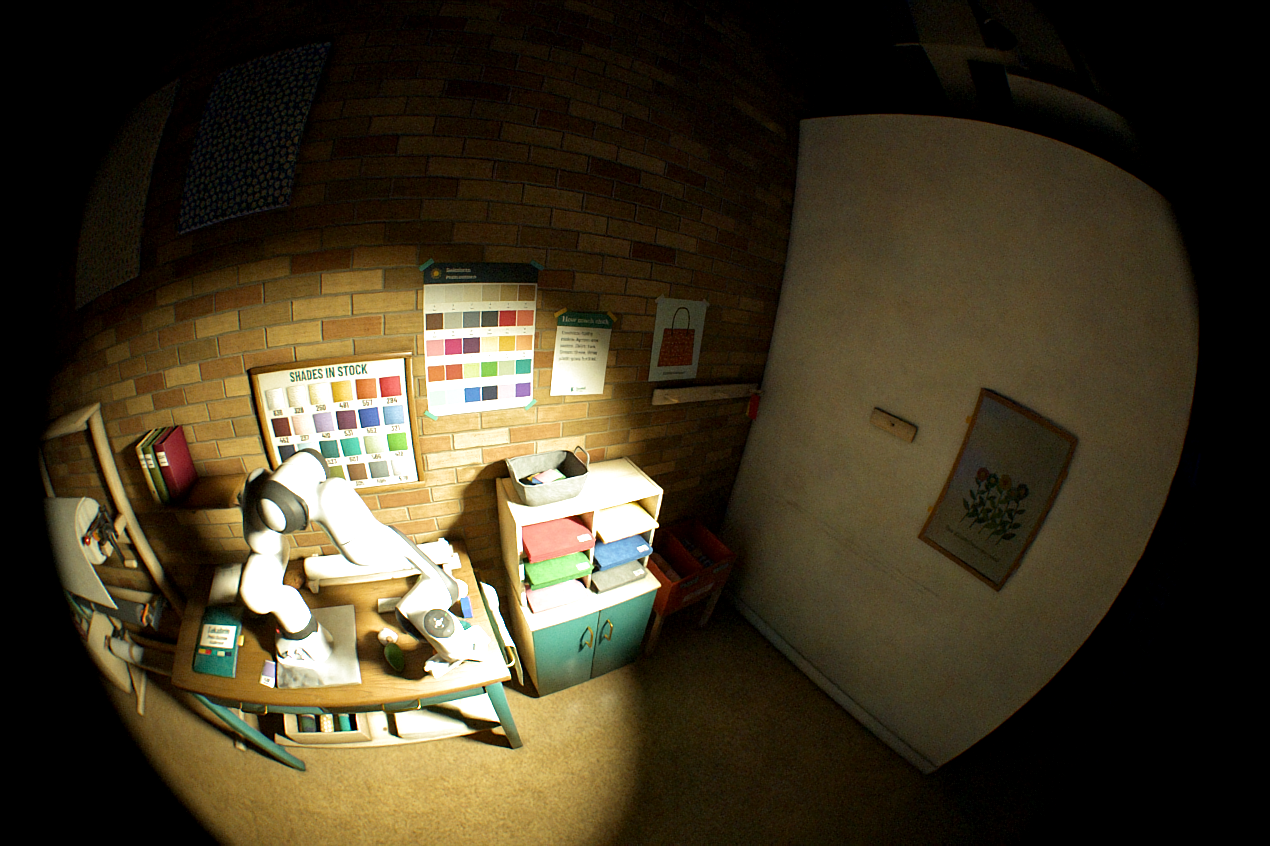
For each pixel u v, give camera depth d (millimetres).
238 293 552
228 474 664
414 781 778
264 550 453
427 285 897
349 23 330
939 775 632
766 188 1378
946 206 849
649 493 1289
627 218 1132
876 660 1226
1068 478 527
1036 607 556
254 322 618
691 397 1597
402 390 961
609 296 1223
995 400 819
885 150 993
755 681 1582
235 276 526
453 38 557
